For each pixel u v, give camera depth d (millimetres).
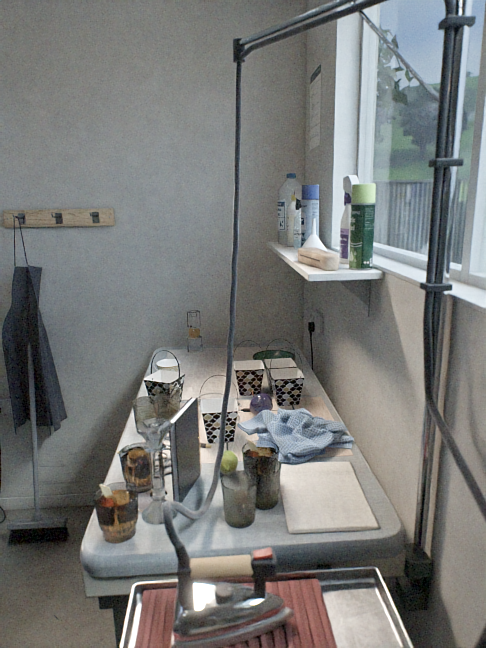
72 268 2353
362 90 1702
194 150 2262
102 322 2427
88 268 2358
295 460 1300
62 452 2582
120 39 2128
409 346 1136
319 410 1647
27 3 2070
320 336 2100
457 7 800
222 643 812
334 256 1310
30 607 1994
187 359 2198
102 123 2205
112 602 1087
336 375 1841
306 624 863
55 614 1958
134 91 2183
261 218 2359
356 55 1695
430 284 903
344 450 1384
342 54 1691
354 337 1585
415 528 1046
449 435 811
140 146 2241
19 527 2334
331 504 1137
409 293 1125
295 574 967
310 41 2100
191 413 1192
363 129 1734
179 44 2150
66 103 2175
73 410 2529
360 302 1506
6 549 2331
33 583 2120
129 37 2129
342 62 1697
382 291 1306
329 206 1861
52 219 2274
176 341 2479
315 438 1401
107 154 2239
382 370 1327
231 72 2192
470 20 796
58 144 2214
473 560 877
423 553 1051
